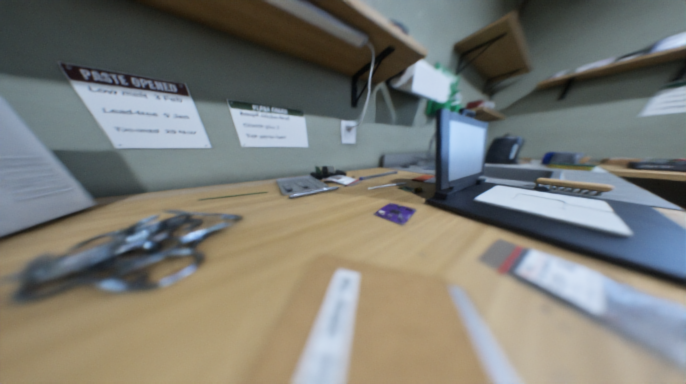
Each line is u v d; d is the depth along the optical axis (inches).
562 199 8.25
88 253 4.08
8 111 6.51
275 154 17.28
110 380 2.20
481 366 2.27
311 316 2.97
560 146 38.11
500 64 34.62
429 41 24.79
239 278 3.93
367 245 5.24
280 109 15.90
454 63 30.83
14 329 2.83
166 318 3.00
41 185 6.90
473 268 4.20
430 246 5.16
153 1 9.39
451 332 2.70
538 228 5.58
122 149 11.11
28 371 2.29
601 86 32.05
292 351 2.46
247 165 16.06
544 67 37.53
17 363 2.38
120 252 4.34
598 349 2.49
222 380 2.19
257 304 3.26
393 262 4.44
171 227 5.64
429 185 13.81
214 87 12.69
